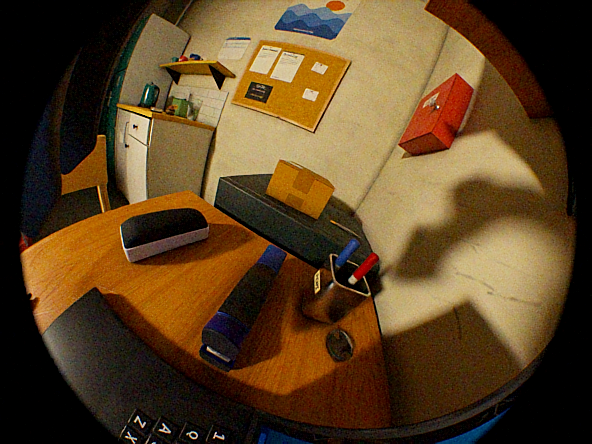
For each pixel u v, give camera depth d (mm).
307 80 650
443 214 227
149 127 473
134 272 117
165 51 506
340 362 150
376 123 674
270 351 135
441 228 220
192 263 182
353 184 846
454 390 53
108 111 519
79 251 70
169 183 790
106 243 110
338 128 744
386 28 373
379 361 164
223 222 299
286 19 474
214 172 1059
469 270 130
